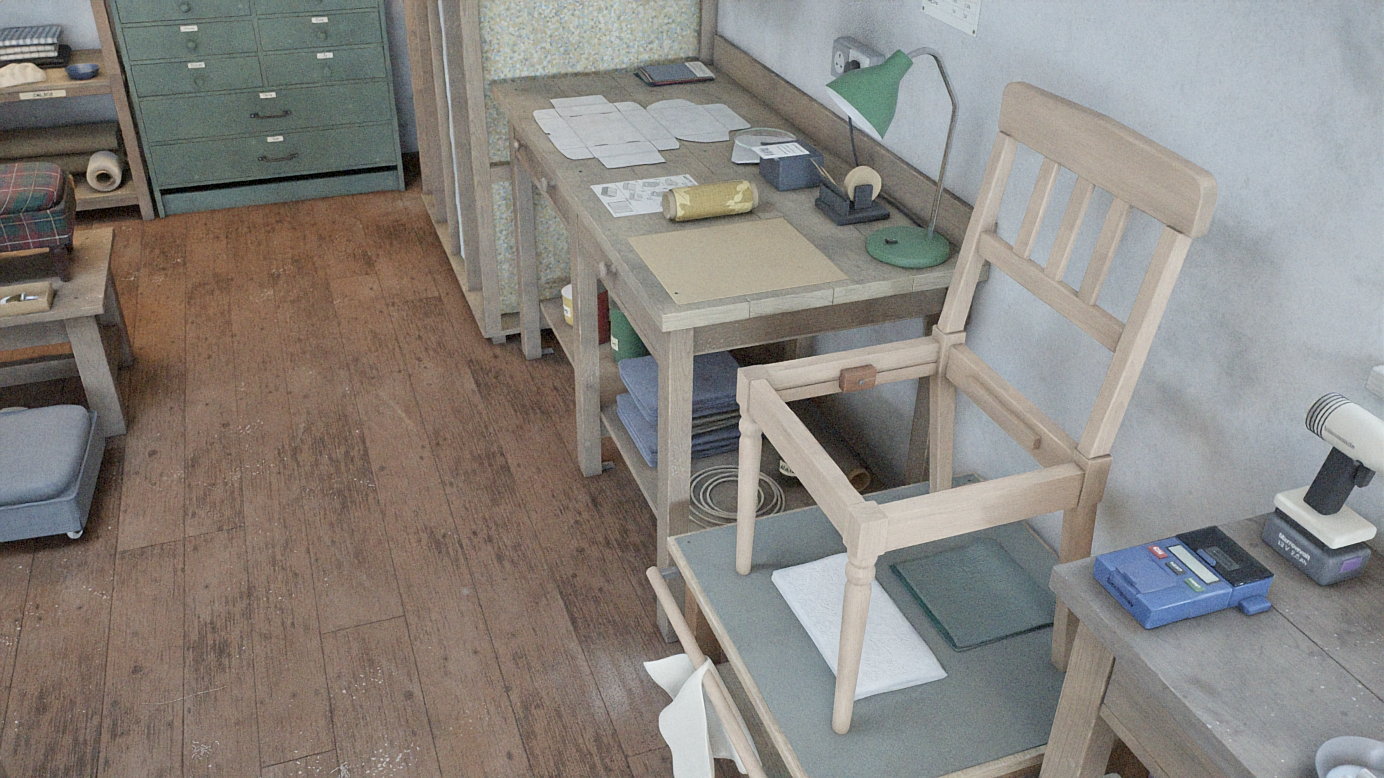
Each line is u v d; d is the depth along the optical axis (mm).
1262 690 1341
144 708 2407
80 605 2670
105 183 4470
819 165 2637
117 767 2276
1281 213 1628
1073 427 2159
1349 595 1485
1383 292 1496
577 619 2660
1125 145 1628
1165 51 1785
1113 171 1660
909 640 1996
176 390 3477
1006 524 2311
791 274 2266
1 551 2828
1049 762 1665
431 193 4723
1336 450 1460
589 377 2977
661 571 2209
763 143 2693
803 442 1772
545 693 2463
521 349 3729
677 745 2088
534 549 2871
